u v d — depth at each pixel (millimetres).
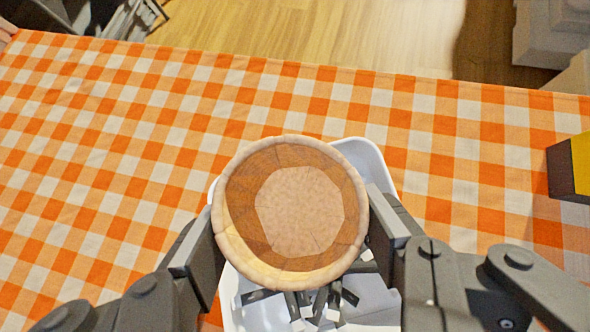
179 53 412
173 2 1637
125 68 415
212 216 87
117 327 52
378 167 257
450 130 317
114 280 306
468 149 307
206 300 76
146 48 424
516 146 301
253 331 255
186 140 358
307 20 1455
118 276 307
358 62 1322
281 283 83
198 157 347
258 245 107
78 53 439
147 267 307
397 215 84
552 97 315
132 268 309
